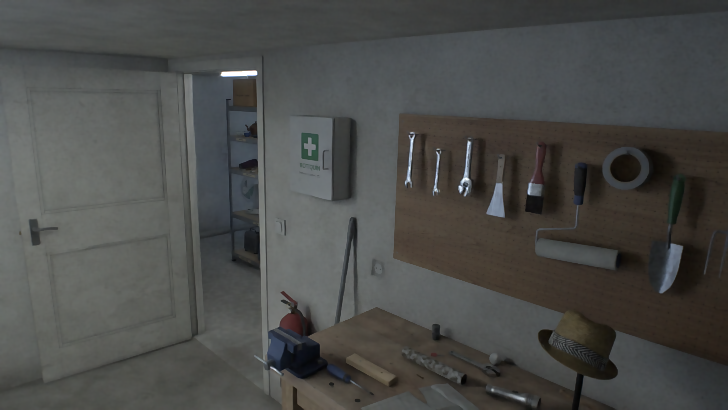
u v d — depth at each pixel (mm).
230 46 2297
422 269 1900
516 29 1488
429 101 1761
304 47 2211
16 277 2794
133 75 2930
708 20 1142
